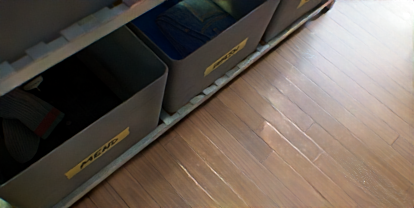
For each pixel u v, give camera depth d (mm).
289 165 1018
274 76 1167
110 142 769
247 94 1119
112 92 906
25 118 795
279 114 1098
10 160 841
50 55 442
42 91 883
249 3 1025
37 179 646
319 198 980
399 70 1249
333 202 980
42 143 822
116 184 929
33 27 413
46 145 821
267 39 1114
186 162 983
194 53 759
